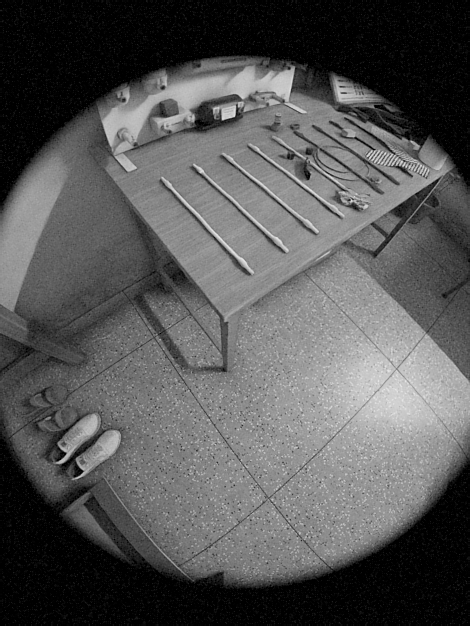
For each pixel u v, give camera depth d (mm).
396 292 1348
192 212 460
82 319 1085
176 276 1296
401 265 1434
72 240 763
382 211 505
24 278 731
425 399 1104
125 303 1214
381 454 995
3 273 655
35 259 713
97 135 558
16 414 952
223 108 536
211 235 441
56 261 778
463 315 1322
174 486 906
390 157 595
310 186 518
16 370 827
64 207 657
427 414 1074
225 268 414
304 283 1328
